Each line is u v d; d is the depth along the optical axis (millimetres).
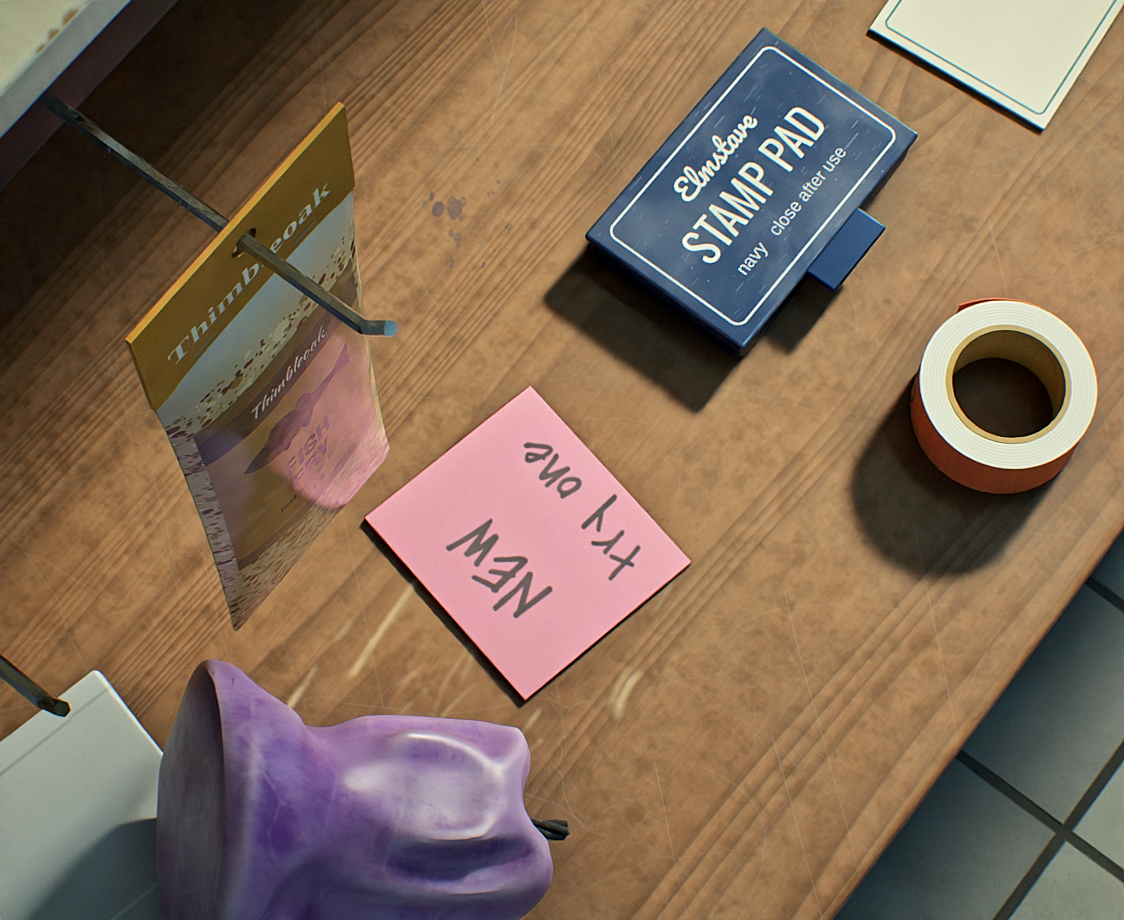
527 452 967
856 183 986
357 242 995
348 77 1017
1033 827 1839
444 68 1019
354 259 738
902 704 940
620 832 924
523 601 948
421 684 940
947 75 1020
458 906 862
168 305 649
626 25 1026
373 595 951
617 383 978
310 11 1026
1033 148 1011
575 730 936
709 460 969
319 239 707
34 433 969
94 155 1006
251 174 1004
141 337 647
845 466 969
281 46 1021
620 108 1014
